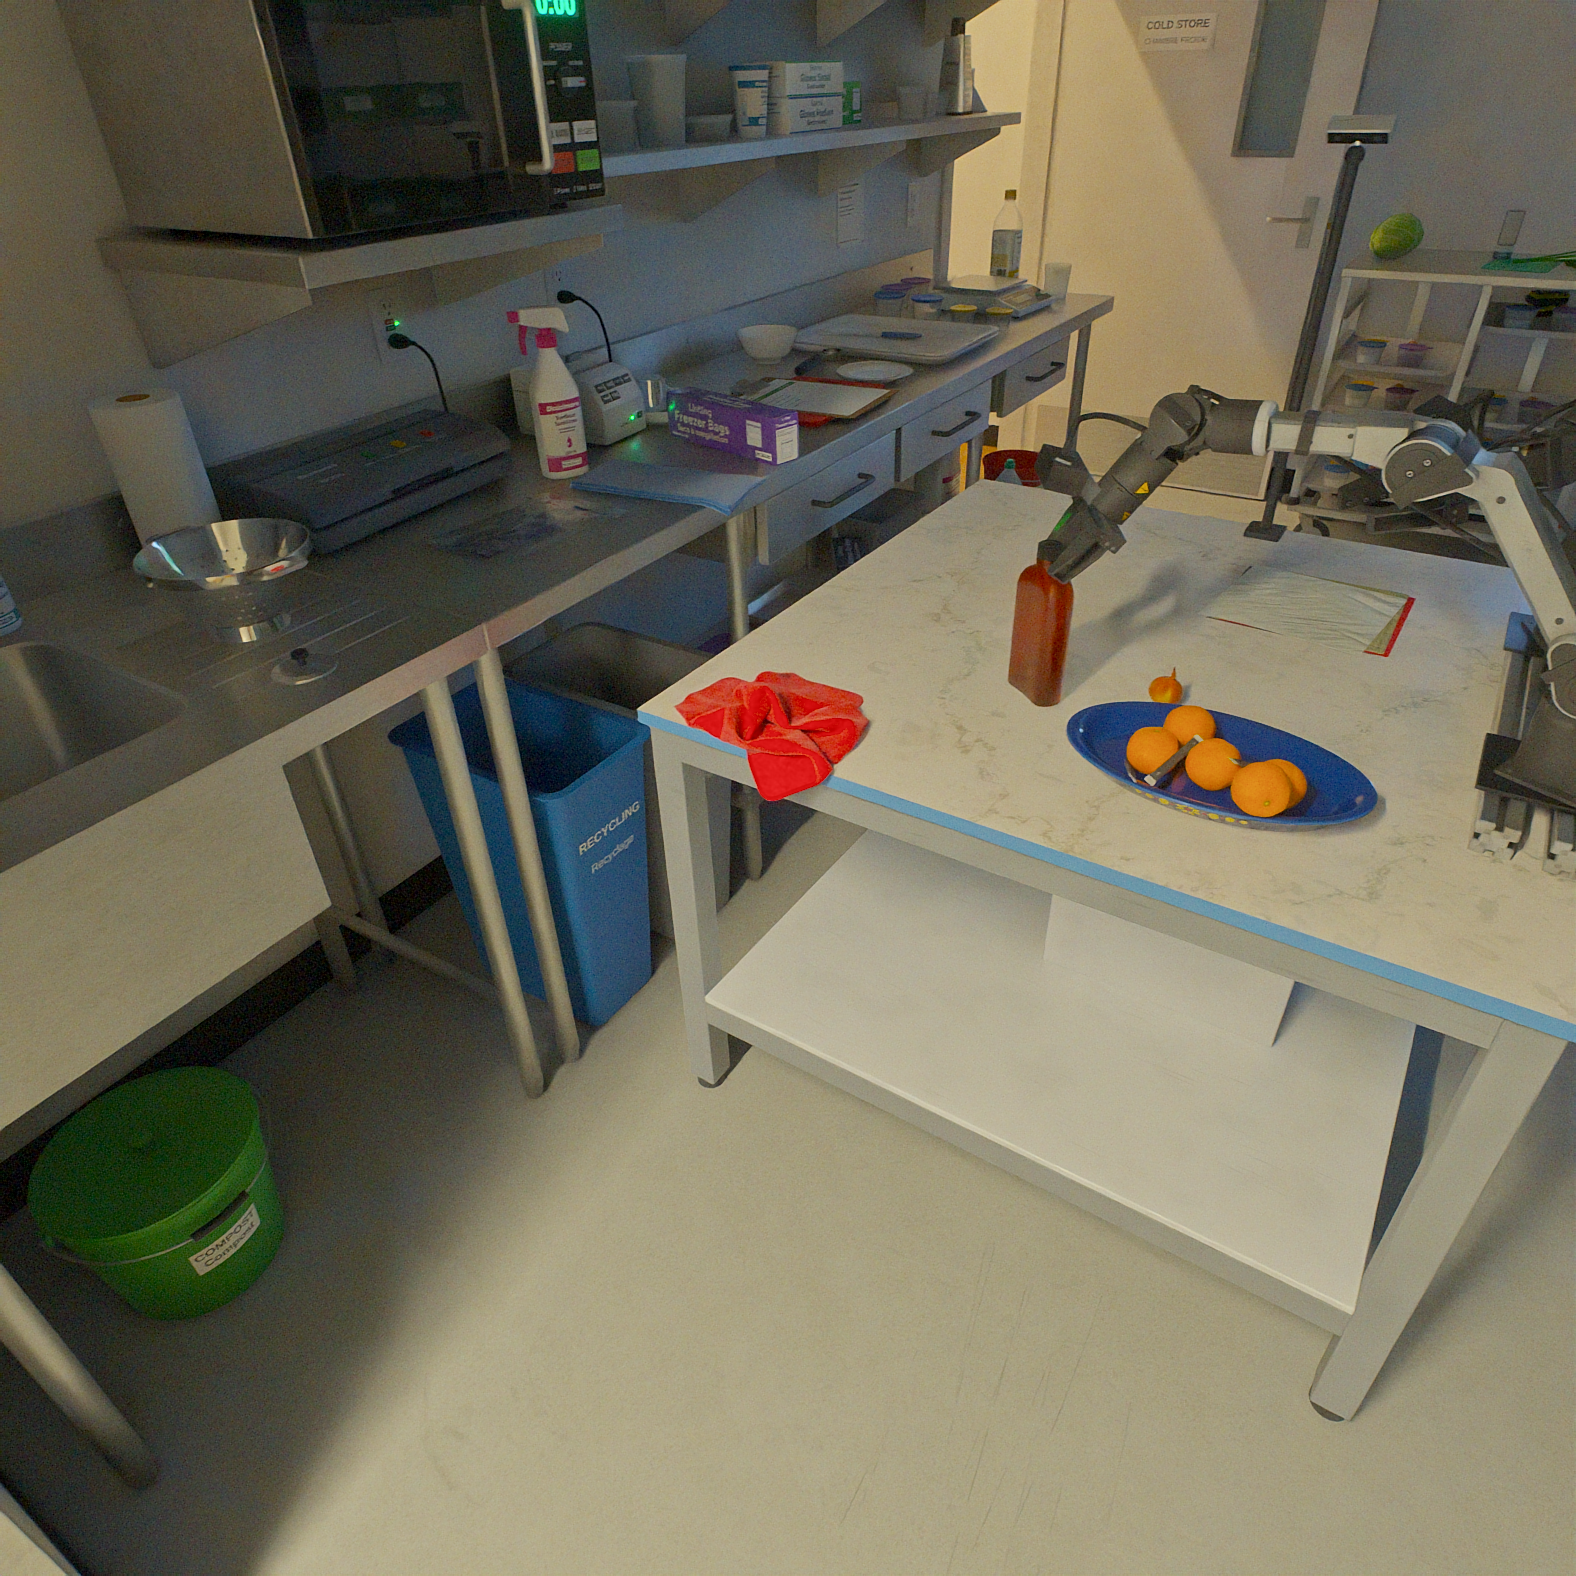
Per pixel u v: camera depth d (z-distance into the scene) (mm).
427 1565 1251
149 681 1218
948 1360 1435
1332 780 1196
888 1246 1576
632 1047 1912
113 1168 1427
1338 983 1038
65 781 1044
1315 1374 1383
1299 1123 1459
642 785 1799
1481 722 1333
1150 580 1723
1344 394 3610
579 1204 1648
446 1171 1704
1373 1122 1458
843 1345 1455
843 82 2478
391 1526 1286
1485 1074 998
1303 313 3794
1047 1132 1457
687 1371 1431
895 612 1645
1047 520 1961
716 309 2511
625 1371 1433
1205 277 3904
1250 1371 1413
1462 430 1087
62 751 1392
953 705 1401
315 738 1163
